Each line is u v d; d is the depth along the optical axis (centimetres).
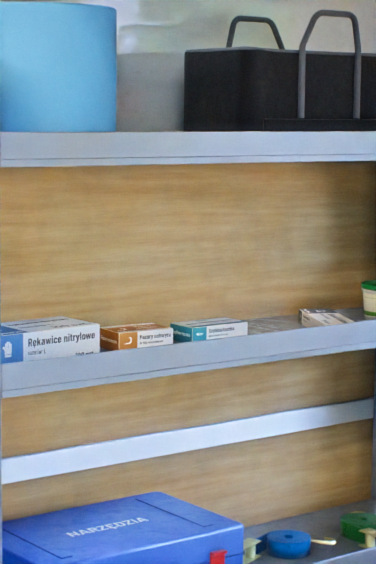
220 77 263.8
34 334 243.1
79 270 275.9
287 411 314.5
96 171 275.8
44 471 274.7
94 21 233.5
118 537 255.9
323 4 309.2
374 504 327.7
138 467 290.6
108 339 261.3
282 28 302.6
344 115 273.9
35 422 273.5
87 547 249.8
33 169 266.8
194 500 301.0
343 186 318.1
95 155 229.2
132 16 277.9
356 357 326.9
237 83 259.9
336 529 307.9
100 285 279.5
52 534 257.2
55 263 272.3
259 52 258.8
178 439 294.8
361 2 316.3
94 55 234.2
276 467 315.0
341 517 305.3
